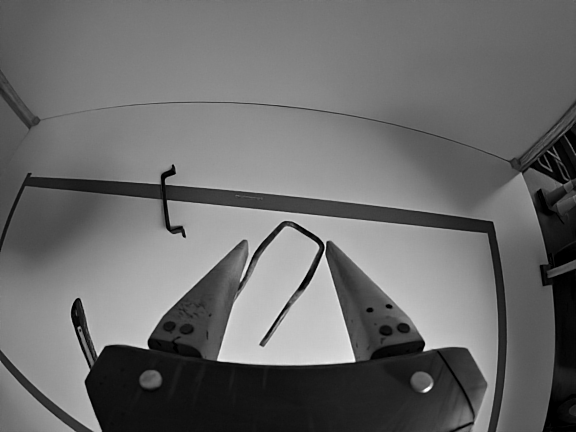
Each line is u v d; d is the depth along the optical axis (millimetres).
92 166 425
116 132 474
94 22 273
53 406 184
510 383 250
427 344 305
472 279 356
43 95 422
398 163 465
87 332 271
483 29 238
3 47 190
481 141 492
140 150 448
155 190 404
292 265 359
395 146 487
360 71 407
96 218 370
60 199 382
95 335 276
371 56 370
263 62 415
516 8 163
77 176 412
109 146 453
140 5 270
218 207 396
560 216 1378
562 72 204
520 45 223
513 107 359
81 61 357
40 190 389
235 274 106
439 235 394
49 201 378
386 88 432
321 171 441
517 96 328
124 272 332
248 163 440
